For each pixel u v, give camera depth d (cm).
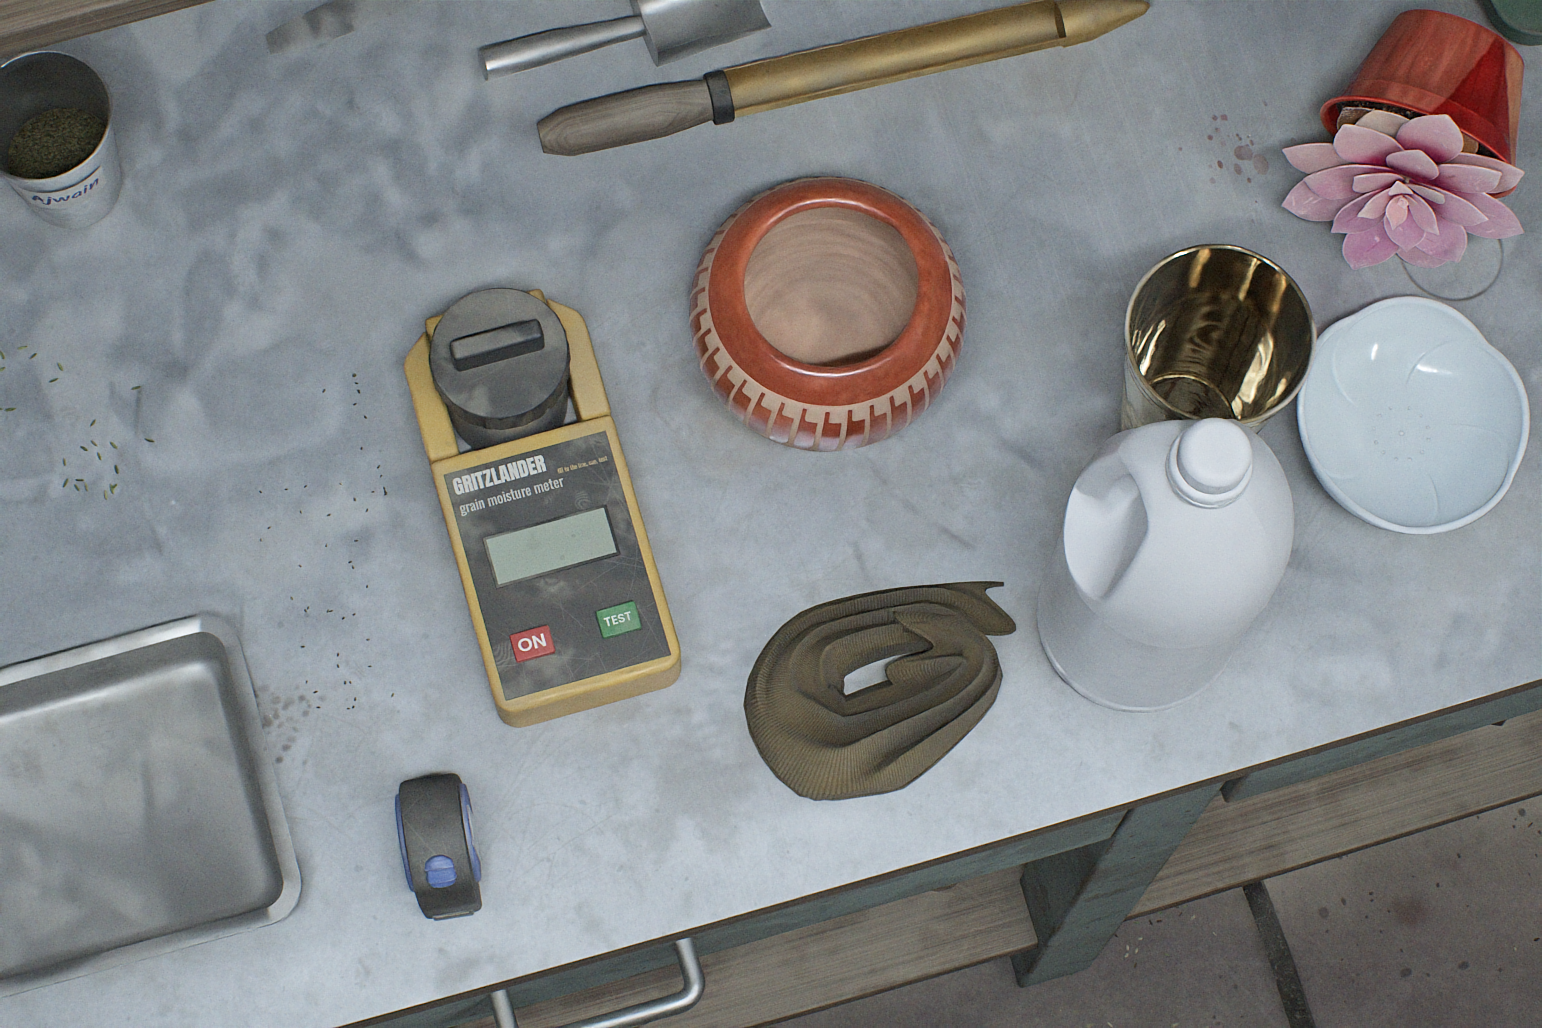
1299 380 163.3
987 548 176.6
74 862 170.0
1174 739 173.6
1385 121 173.8
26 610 174.2
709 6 186.1
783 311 179.9
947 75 185.2
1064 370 179.9
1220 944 255.9
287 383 178.6
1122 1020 253.9
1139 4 185.0
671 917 170.0
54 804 170.9
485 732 172.8
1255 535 150.8
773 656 173.4
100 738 172.1
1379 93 174.0
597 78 184.7
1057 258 181.9
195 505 176.3
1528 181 184.2
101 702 172.7
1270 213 183.1
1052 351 180.2
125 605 174.5
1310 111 185.1
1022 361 180.0
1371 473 177.5
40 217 180.8
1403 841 258.8
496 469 172.7
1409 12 177.4
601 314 180.3
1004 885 238.1
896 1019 253.5
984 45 185.7
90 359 178.8
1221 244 165.3
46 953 168.4
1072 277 181.6
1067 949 238.9
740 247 170.3
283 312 179.9
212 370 178.7
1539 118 185.4
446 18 185.6
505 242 181.4
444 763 172.3
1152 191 183.3
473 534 171.5
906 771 171.2
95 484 176.5
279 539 175.8
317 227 181.5
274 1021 167.8
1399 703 174.5
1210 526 149.3
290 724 172.7
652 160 183.2
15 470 176.7
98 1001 167.8
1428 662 175.2
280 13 185.5
